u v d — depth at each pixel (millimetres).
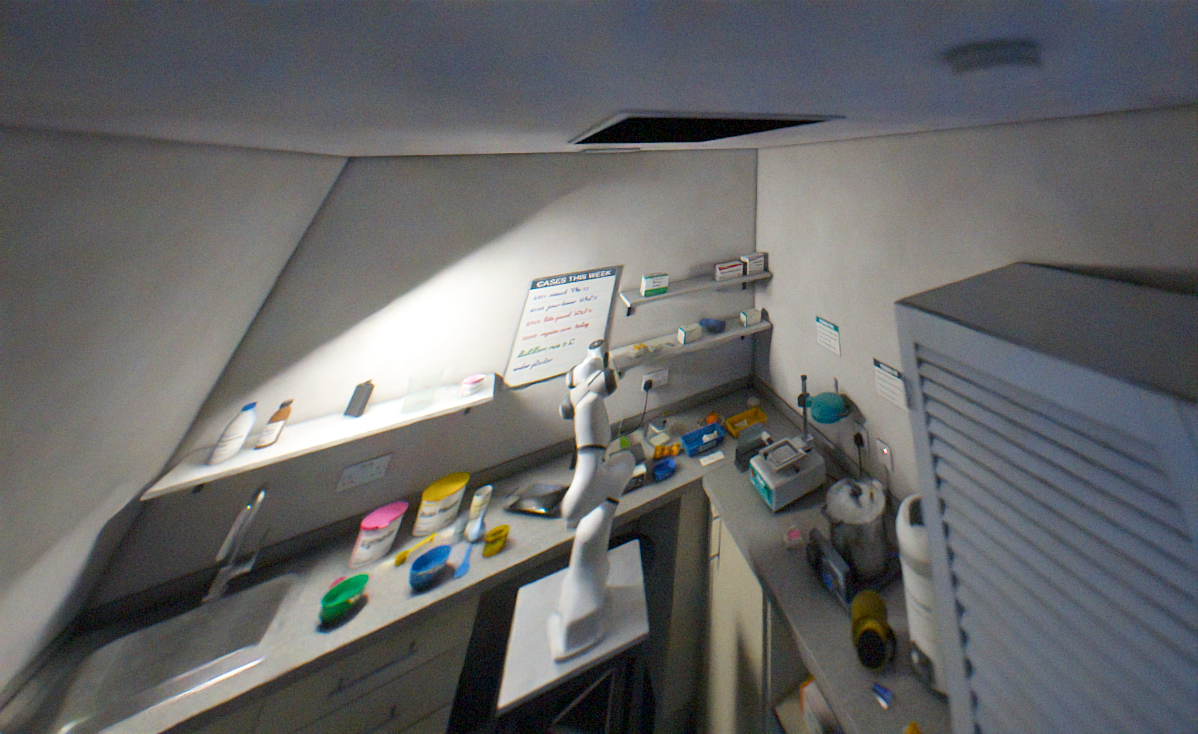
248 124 795
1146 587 606
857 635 1107
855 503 1424
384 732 1179
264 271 1648
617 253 2475
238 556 1437
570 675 1098
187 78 435
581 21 317
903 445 1607
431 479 1726
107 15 269
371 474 1653
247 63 390
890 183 2052
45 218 794
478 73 467
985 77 466
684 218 2777
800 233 2546
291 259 1823
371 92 546
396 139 1244
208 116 682
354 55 379
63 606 1189
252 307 1651
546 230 2351
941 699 1014
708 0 286
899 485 1575
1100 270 1251
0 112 575
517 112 786
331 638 1211
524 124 991
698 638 1571
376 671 1198
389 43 349
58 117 633
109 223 927
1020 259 1448
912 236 1853
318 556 1474
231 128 842
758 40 386
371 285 1906
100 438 1112
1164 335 845
